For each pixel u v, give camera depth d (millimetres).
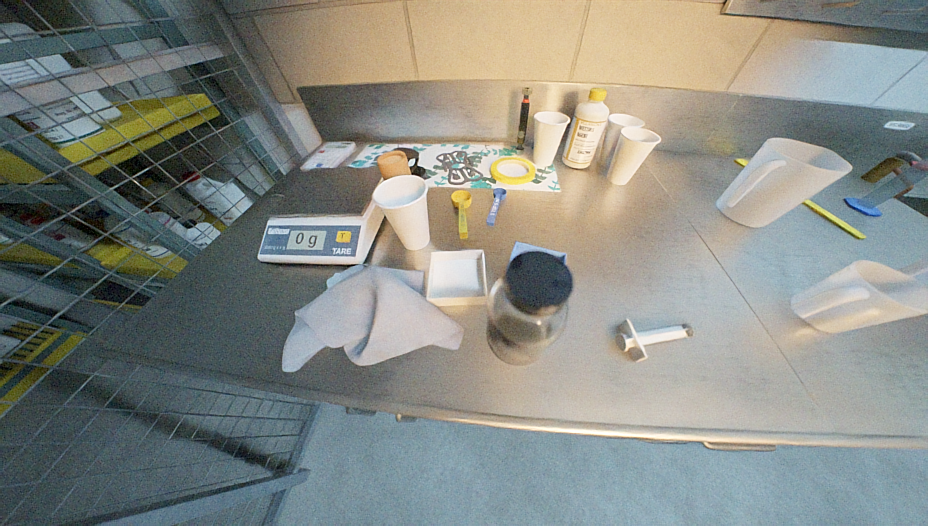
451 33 485
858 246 376
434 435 903
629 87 510
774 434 209
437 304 317
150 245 738
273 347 285
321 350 283
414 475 819
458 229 422
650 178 526
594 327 296
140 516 371
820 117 493
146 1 430
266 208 483
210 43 450
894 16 351
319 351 282
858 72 434
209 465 824
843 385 235
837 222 412
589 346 281
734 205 412
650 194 484
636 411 233
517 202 470
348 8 460
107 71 318
